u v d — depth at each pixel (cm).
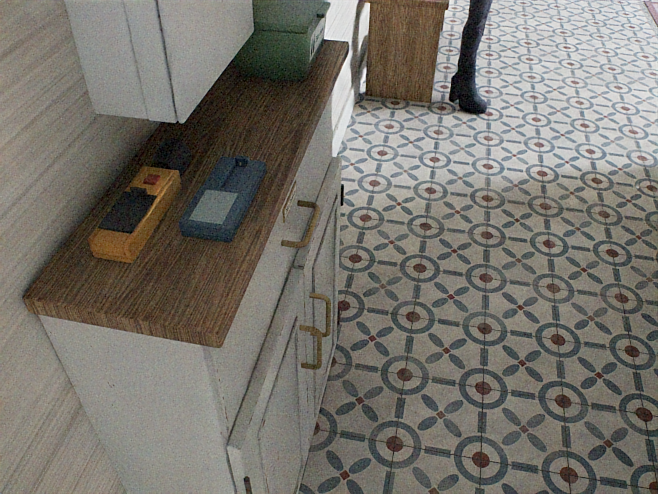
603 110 255.7
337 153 227.7
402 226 196.3
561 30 320.6
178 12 57.0
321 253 105.8
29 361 58.9
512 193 210.3
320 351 97.5
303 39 82.4
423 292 174.4
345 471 133.1
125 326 54.7
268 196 67.2
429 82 250.9
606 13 341.5
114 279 57.3
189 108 63.1
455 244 190.0
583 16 336.9
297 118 79.9
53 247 60.3
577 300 172.5
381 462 134.8
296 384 99.9
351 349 158.7
